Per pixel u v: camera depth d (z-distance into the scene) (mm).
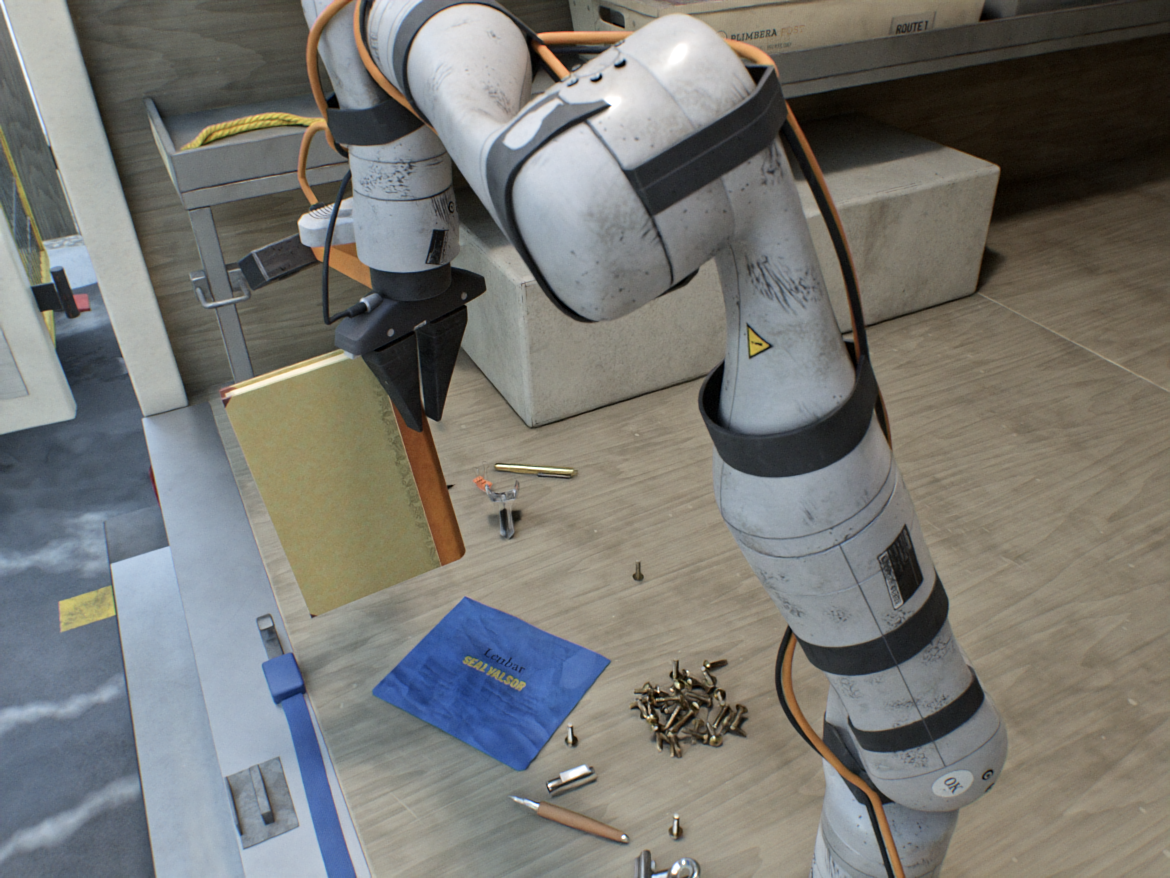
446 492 838
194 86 1352
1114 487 1298
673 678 1038
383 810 917
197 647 1097
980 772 578
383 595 1164
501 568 1199
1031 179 2287
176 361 1539
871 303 1660
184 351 1537
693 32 352
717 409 497
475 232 1453
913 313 1732
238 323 1195
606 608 1136
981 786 587
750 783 932
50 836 1542
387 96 618
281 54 1385
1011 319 1704
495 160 358
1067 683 1021
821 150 1730
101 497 2299
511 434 1444
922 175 1611
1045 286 1810
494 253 1388
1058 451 1370
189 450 1429
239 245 1495
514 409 1490
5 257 1337
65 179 1289
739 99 347
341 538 809
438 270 693
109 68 1292
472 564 1206
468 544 1238
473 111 403
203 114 1356
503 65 460
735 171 353
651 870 840
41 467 2410
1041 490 1297
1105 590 1135
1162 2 1685
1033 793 911
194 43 1325
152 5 1278
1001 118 2137
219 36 1336
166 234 1435
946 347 1627
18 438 2524
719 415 474
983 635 1082
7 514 2253
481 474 1363
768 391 433
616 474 1354
